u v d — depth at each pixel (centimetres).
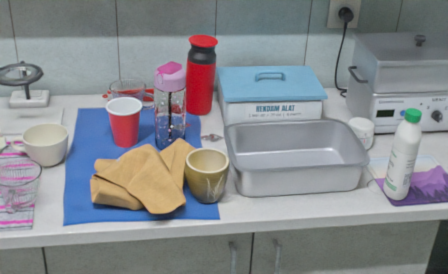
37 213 110.5
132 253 116.5
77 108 146.0
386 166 129.9
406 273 132.6
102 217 110.0
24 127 135.8
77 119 140.7
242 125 128.1
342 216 115.0
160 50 149.9
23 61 137.7
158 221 110.3
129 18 144.3
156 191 110.5
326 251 124.9
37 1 138.5
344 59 159.9
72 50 146.2
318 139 133.3
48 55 145.8
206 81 140.6
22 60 138.2
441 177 127.3
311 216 114.0
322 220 114.7
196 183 110.8
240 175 115.3
